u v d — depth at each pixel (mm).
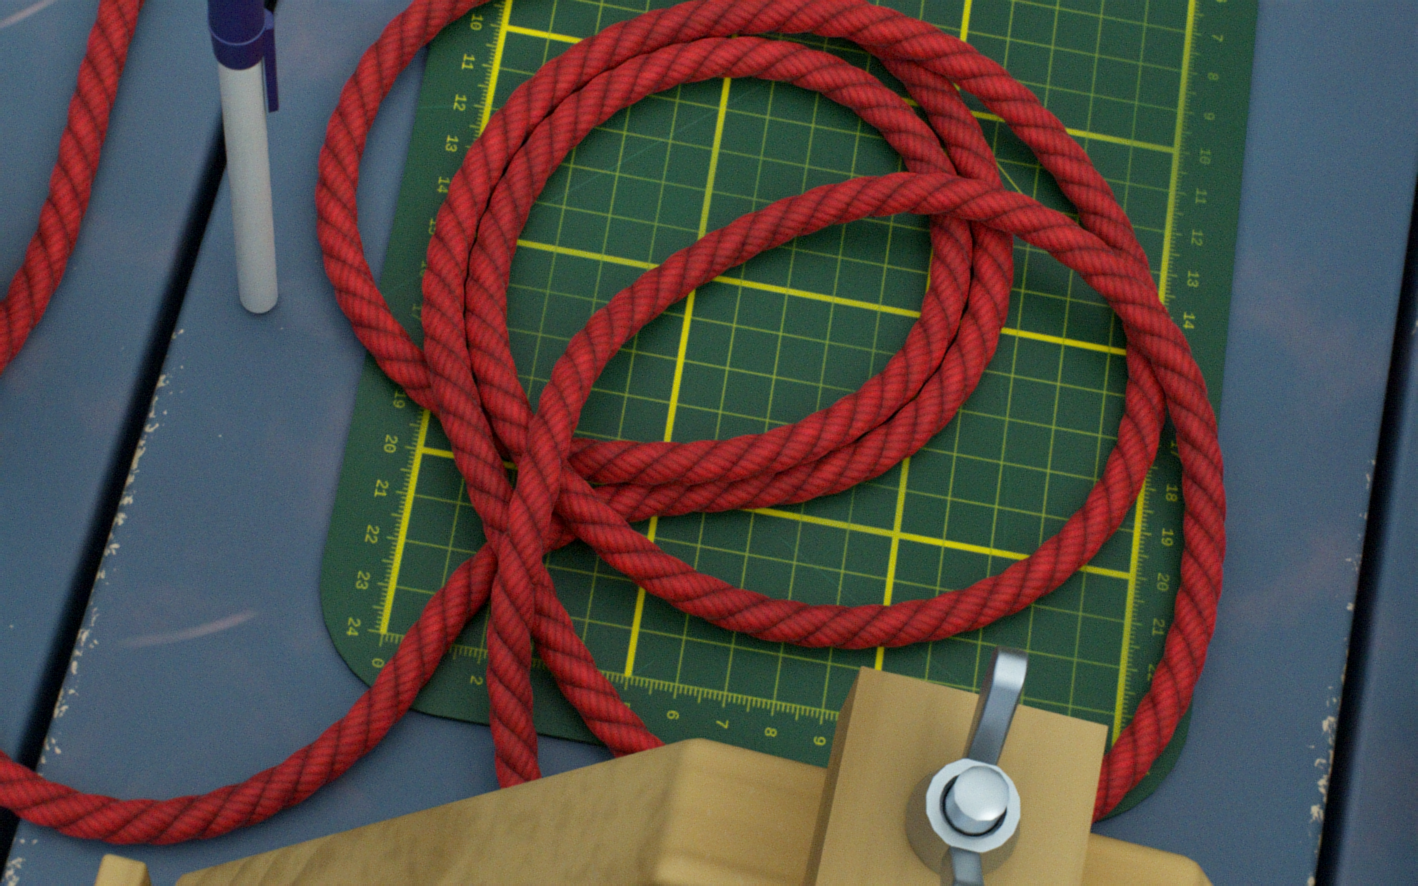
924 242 674
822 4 675
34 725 625
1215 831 633
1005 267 664
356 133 663
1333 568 657
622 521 627
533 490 614
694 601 627
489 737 625
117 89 670
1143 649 644
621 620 635
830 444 639
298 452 644
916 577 645
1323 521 661
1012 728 344
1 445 638
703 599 627
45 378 644
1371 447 669
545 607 619
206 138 668
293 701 624
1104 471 653
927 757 342
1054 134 674
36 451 638
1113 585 649
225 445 643
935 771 336
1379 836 637
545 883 375
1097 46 696
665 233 668
